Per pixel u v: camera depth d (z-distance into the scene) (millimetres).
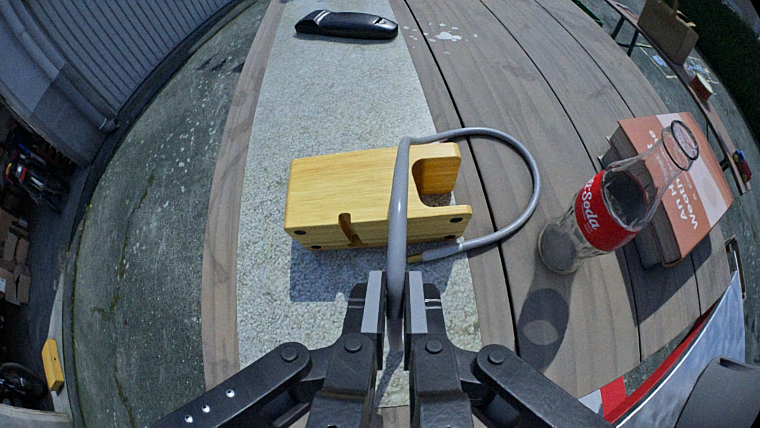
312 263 247
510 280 218
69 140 1359
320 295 235
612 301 190
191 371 897
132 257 1167
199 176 1288
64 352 965
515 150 265
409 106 302
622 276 196
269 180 289
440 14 386
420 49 347
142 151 1505
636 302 182
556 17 372
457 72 319
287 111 327
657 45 726
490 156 266
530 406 51
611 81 293
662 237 157
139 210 1287
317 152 294
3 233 1240
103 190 1464
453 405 52
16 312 1247
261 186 287
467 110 293
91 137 1604
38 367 892
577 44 333
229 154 316
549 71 308
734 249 485
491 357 67
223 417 51
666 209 147
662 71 1234
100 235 1289
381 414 190
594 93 286
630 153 186
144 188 1350
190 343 949
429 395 59
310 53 374
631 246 205
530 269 218
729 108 969
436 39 354
